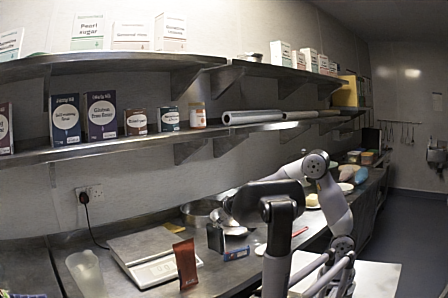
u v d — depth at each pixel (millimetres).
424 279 1334
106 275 786
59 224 968
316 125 2418
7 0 550
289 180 295
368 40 3572
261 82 1840
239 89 1699
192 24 1409
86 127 929
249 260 945
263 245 1029
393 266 677
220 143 1531
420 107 3158
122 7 1102
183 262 731
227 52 1607
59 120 816
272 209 249
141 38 1020
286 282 258
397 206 3162
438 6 1322
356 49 3242
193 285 784
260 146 1876
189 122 1304
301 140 2245
